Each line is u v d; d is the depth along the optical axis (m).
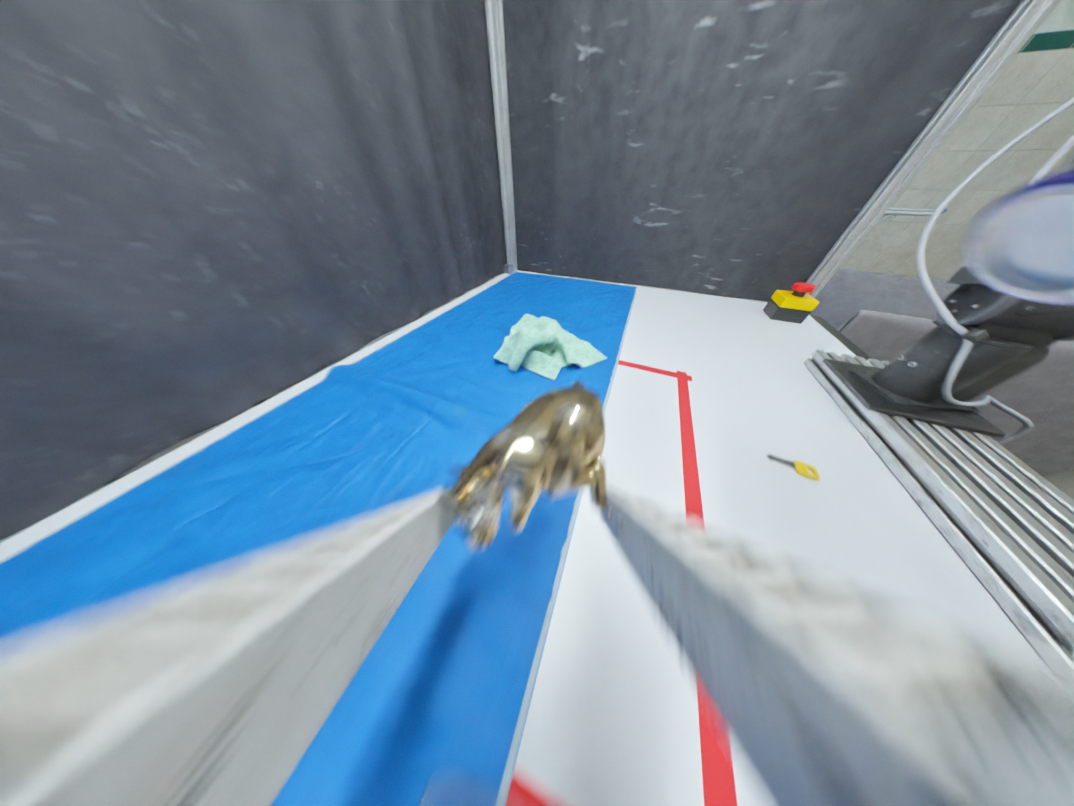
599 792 0.123
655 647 0.163
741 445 0.293
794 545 0.211
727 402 0.352
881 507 0.238
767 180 0.530
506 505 0.233
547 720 0.140
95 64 0.193
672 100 0.510
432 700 0.144
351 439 0.289
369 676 0.150
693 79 0.484
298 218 0.327
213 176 0.255
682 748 0.134
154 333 0.246
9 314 0.187
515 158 0.670
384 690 0.146
